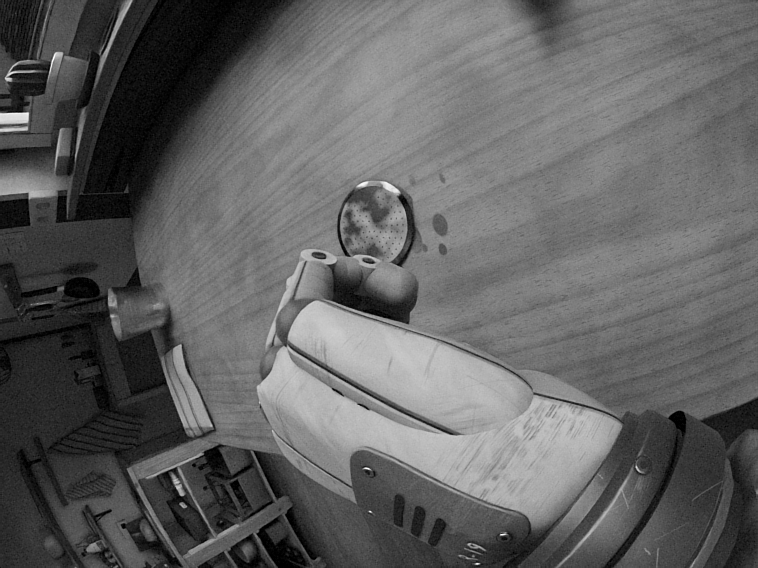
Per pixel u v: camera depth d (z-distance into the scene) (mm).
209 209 385
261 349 354
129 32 248
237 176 344
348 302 122
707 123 114
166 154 462
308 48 267
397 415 62
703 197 125
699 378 134
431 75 209
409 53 215
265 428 379
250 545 1644
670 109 127
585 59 150
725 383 122
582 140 163
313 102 271
